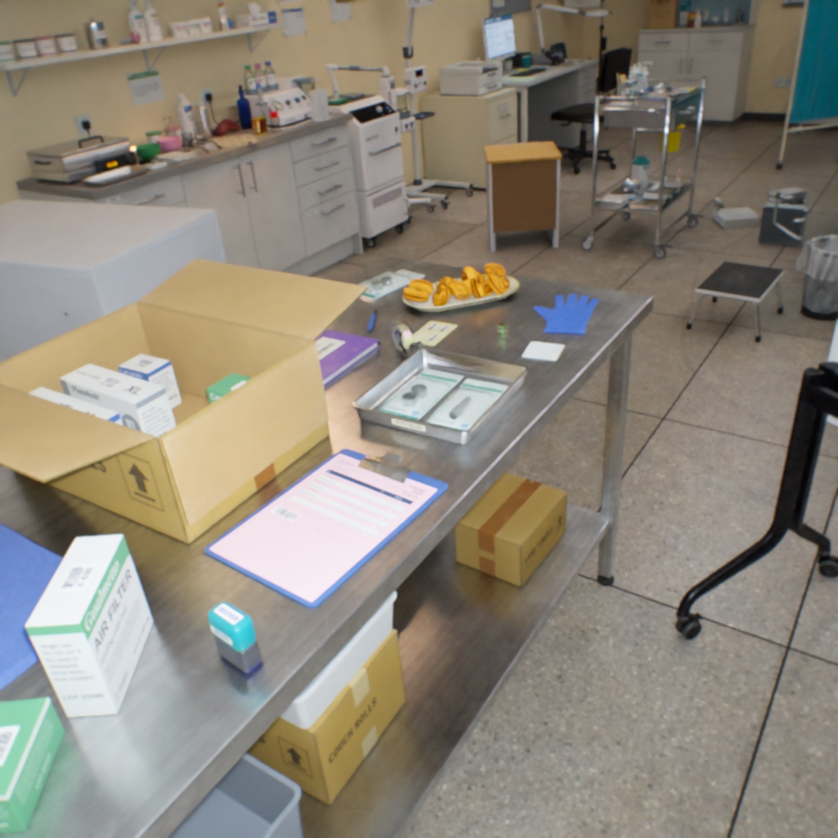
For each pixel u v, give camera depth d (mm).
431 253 5015
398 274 2062
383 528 1164
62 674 868
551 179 4709
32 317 2456
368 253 5105
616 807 1704
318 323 1353
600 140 7582
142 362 1503
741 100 7698
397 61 5826
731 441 2907
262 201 4242
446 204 5841
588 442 2969
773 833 1631
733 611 2175
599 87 6117
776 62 7554
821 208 5250
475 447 1344
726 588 2253
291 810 1332
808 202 4892
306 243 4621
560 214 5554
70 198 3445
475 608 1924
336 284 1445
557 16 7811
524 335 1724
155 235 2501
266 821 1471
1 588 1107
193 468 1132
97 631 869
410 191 5992
